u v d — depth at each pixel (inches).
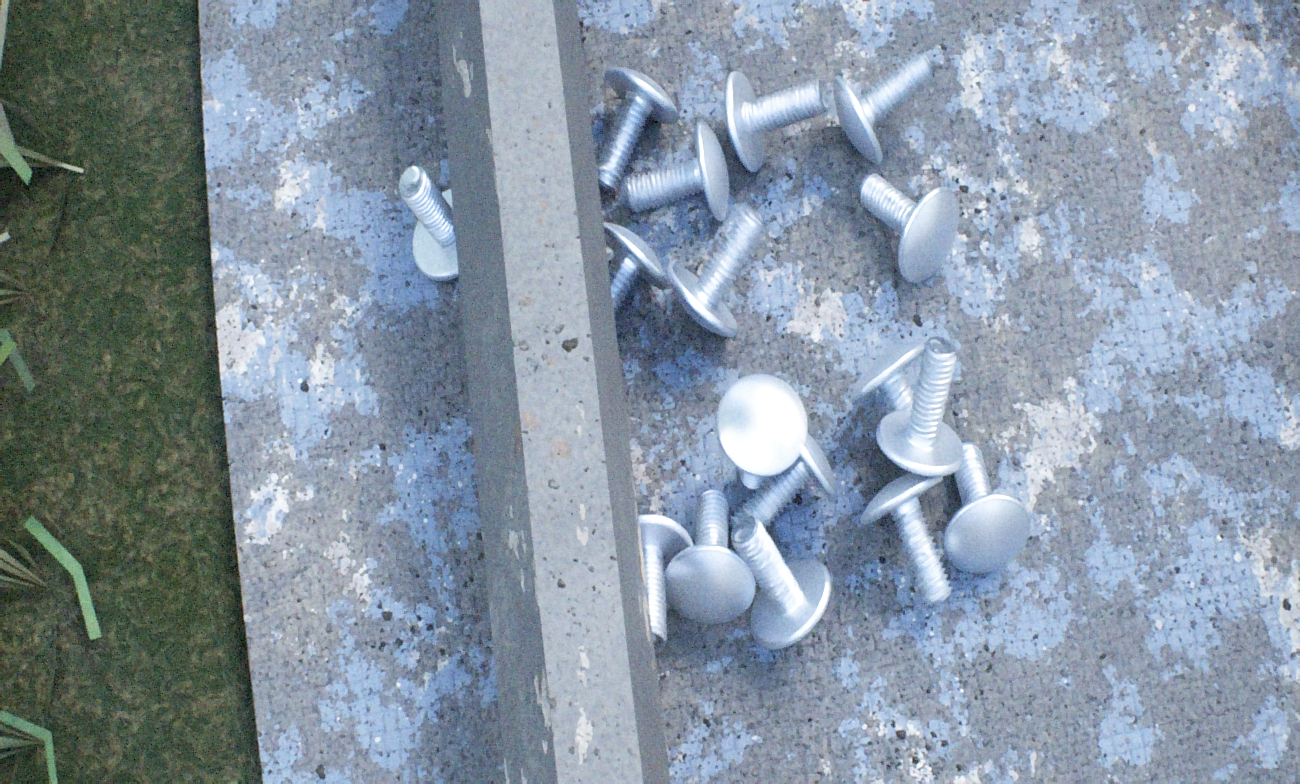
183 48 17.43
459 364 16.31
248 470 15.90
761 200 16.88
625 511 14.67
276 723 15.21
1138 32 17.54
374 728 15.21
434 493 15.91
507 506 14.52
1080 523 15.92
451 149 15.73
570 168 15.31
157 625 15.60
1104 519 15.93
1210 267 16.74
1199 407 16.29
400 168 16.93
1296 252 16.81
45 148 17.07
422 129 17.06
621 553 14.39
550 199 15.20
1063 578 15.75
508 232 15.06
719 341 16.42
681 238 16.74
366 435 16.02
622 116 16.73
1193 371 16.40
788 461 15.30
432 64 17.29
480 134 15.45
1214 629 15.62
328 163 16.90
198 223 16.83
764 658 15.49
